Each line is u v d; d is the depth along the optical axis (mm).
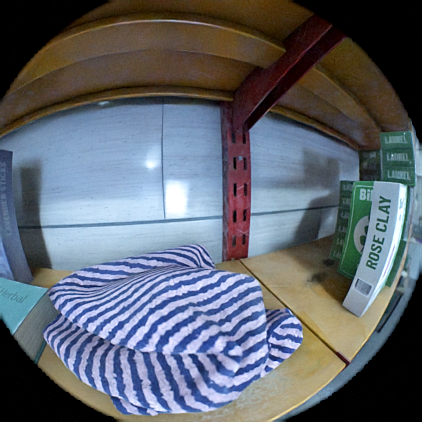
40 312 81
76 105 175
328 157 376
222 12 64
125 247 277
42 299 93
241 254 303
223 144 279
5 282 76
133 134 249
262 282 218
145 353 85
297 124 329
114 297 126
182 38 91
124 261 178
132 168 259
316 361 67
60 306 105
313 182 368
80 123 216
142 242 284
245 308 112
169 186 281
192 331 85
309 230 392
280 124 316
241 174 276
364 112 146
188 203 294
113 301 120
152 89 203
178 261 191
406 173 82
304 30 57
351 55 60
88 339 88
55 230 233
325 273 203
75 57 74
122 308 111
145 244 286
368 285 92
